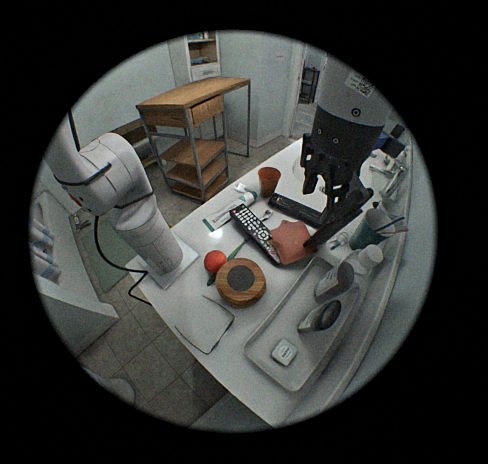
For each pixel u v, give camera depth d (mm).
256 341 335
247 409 455
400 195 532
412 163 597
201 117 1087
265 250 437
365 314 309
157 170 2138
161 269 404
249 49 1375
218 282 361
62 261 994
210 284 414
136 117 1747
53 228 1148
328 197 217
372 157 748
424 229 290
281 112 2257
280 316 363
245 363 312
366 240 384
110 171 185
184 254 454
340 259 437
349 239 472
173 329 354
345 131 133
